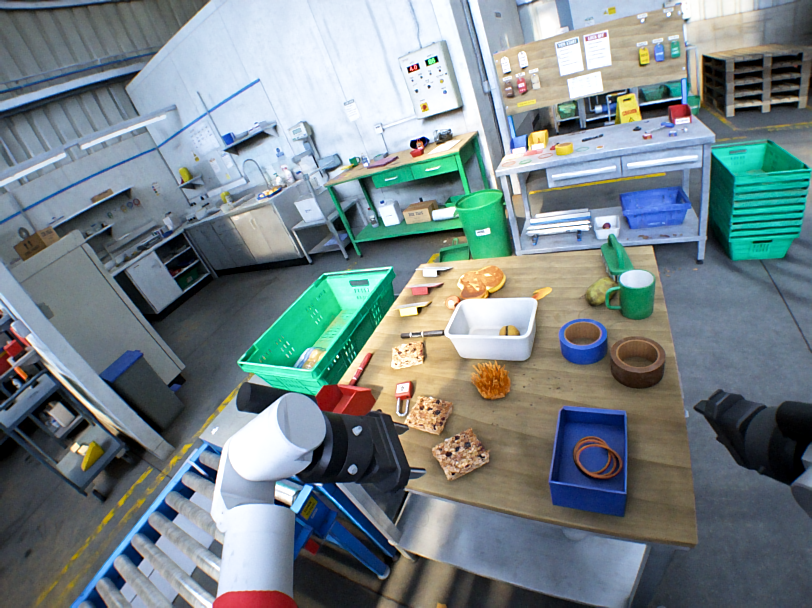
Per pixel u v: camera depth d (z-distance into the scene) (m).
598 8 4.688
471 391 0.807
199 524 0.943
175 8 5.135
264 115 3.946
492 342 0.818
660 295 0.841
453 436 0.724
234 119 4.147
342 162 3.948
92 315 2.327
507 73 2.286
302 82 3.518
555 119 5.437
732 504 0.997
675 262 2.092
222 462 0.364
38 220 3.694
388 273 1.431
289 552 0.291
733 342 1.490
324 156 3.991
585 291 0.956
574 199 3.325
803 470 0.284
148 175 4.939
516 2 5.117
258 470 0.354
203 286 5.144
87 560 1.613
